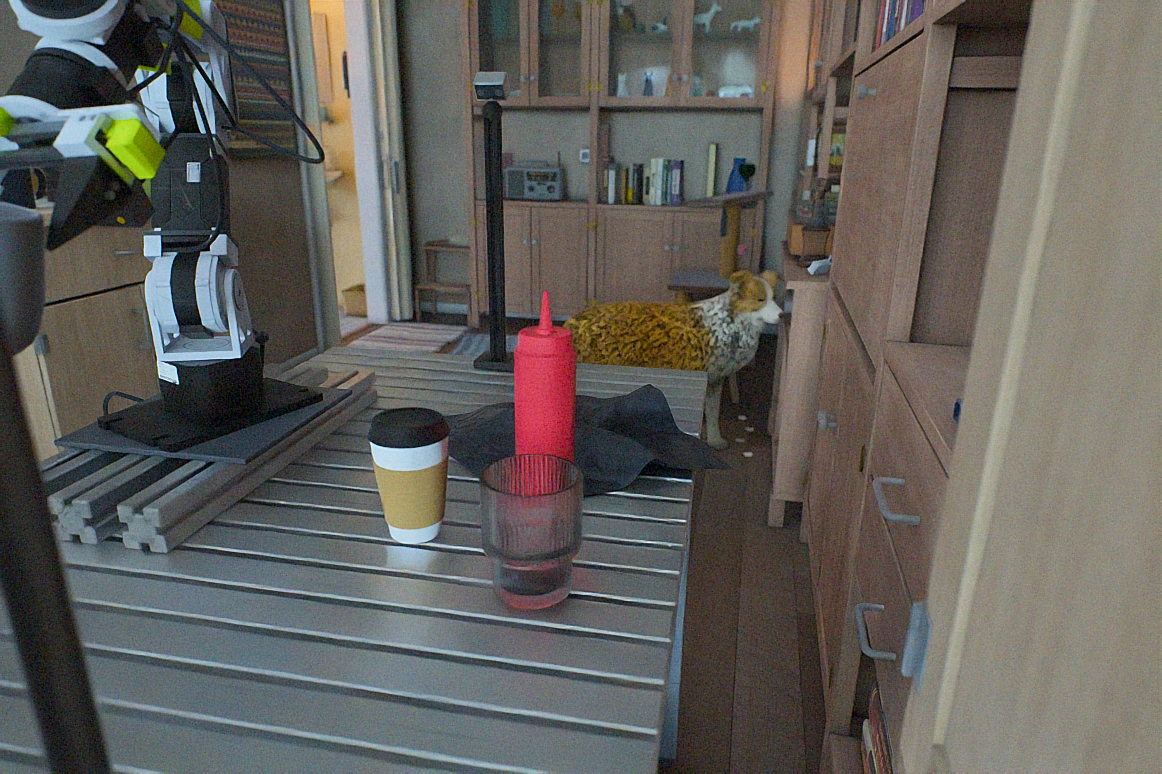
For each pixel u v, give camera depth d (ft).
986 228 3.254
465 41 12.388
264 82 1.902
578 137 13.516
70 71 1.649
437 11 13.386
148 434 2.358
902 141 3.372
